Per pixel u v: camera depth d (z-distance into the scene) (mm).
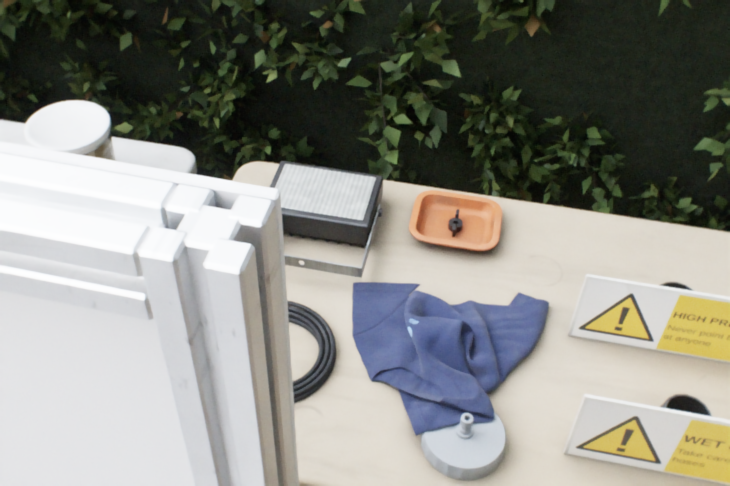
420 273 1279
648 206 1763
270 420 370
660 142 1724
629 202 1850
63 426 483
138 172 321
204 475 397
